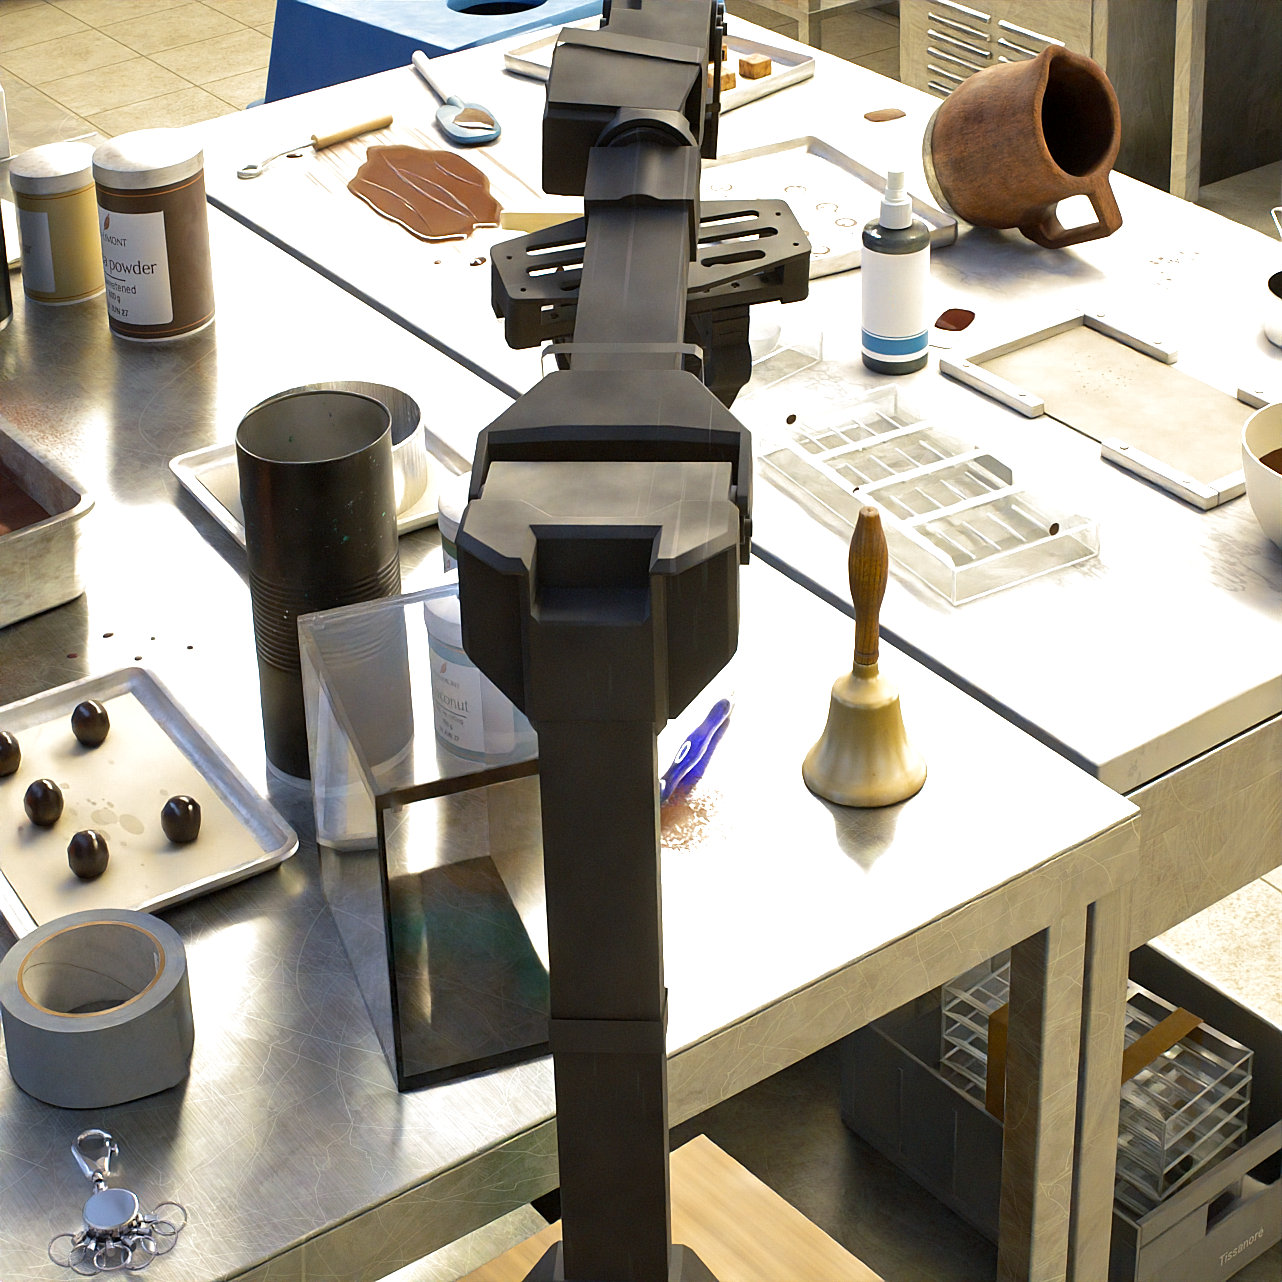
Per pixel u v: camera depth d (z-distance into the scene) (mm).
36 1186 1395
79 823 1684
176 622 1910
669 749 1741
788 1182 2524
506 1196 1435
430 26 3397
